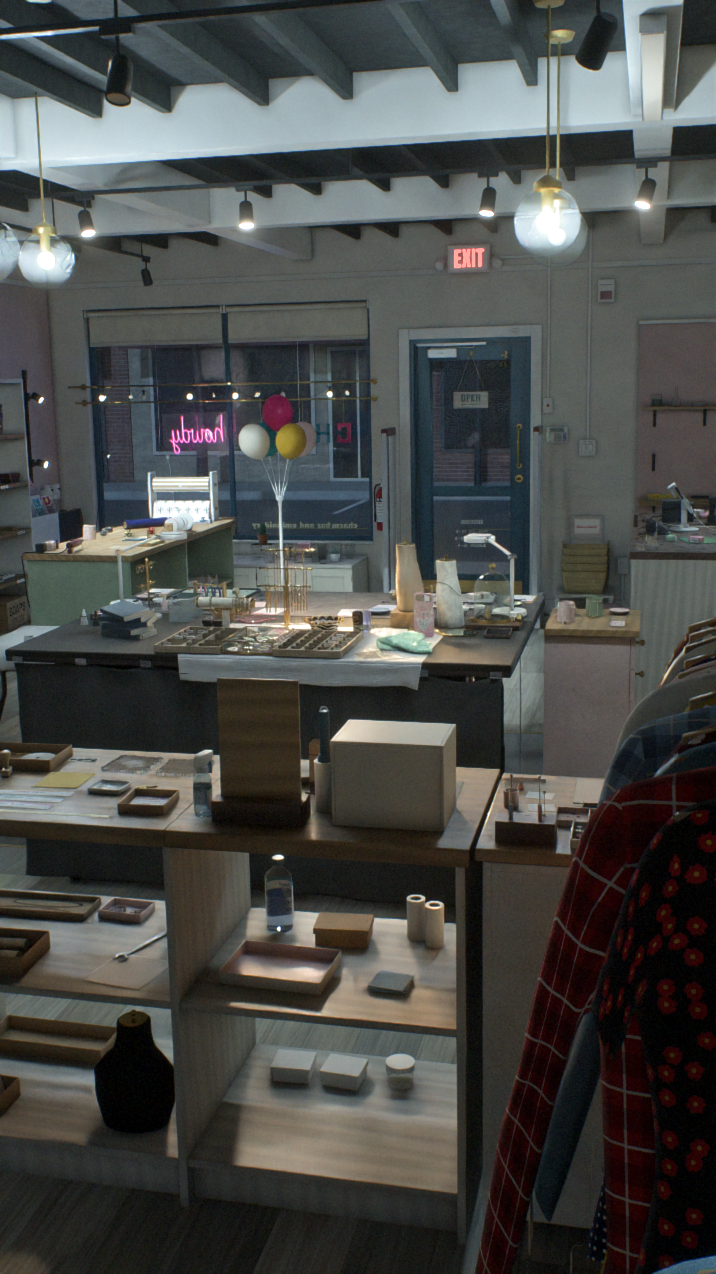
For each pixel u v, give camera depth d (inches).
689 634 78.07
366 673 167.33
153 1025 143.73
